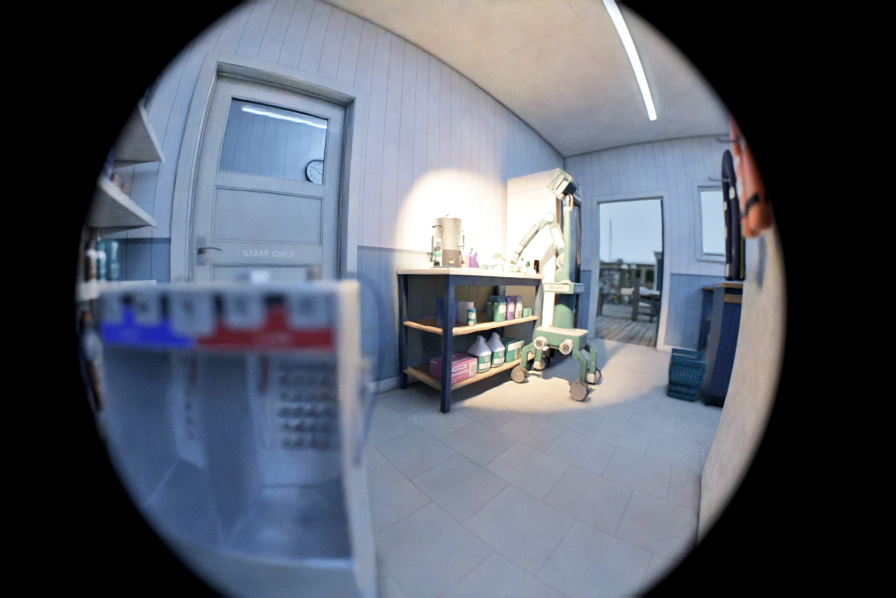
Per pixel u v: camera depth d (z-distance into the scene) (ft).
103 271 1.457
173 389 1.477
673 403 4.944
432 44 5.735
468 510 2.776
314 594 0.957
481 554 2.143
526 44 5.400
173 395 1.468
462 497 3.000
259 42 3.405
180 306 0.961
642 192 9.608
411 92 5.918
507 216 9.079
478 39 5.446
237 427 1.311
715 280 7.640
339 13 4.253
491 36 5.283
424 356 7.076
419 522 2.591
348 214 5.264
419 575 1.907
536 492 3.003
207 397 1.062
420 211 6.533
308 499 1.445
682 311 8.781
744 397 1.740
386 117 5.569
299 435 1.626
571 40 4.892
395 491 3.086
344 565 0.961
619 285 38.373
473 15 4.606
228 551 0.866
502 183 8.749
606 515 2.414
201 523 1.003
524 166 9.678
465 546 2.255
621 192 10.369
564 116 8.687
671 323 9.159
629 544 1.917
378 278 5.939
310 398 1.859
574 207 8.638
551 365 8.005
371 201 5.614
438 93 6.498
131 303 0.900
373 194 5.625
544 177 7.590
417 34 5.349
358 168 5.273
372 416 5.052
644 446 3.623
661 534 1.894
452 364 5.569
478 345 6.280
